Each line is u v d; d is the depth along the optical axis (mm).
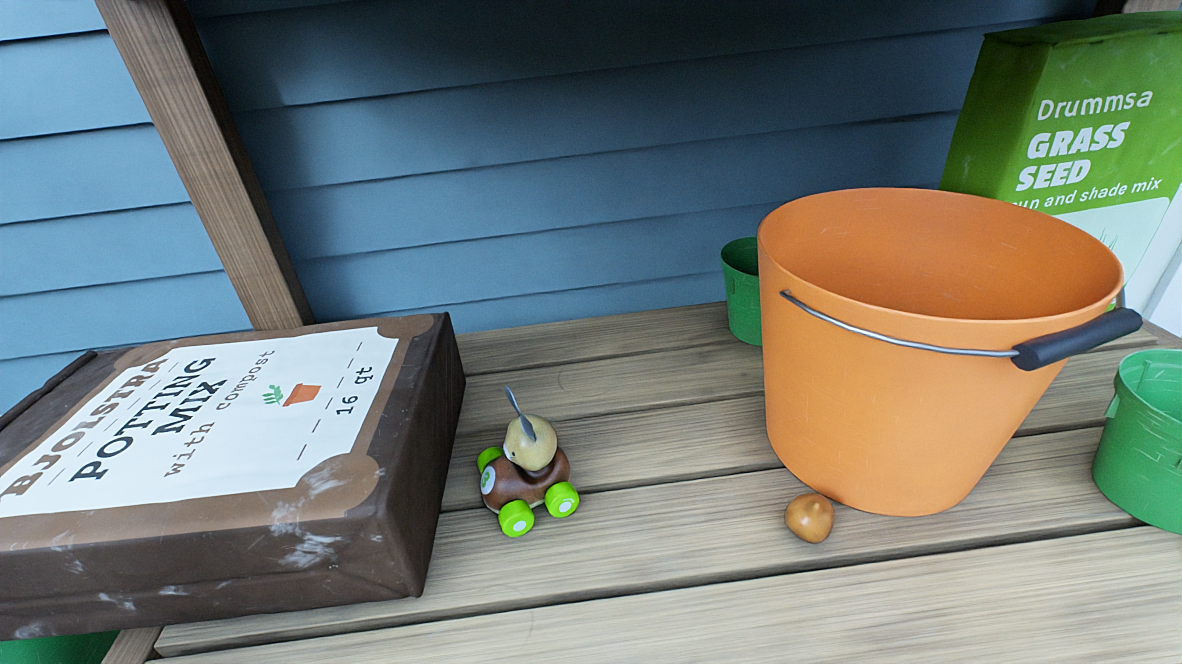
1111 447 444
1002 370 347
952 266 511
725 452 541
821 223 534
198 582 398
